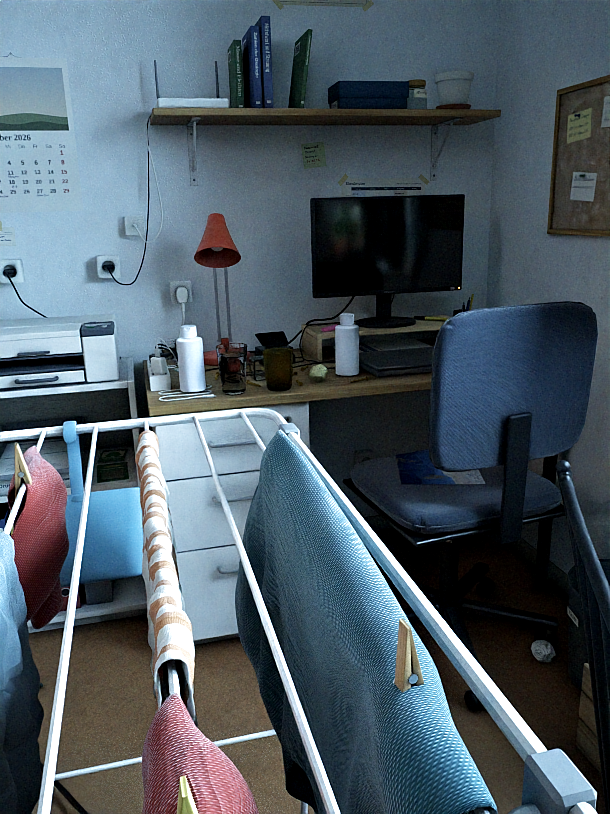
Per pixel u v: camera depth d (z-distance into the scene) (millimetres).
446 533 1616
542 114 2057
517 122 2189
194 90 2067
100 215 2095
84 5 1939
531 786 334
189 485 1763
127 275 2161
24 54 1934
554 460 2048
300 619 587
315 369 1844
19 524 696
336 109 1971
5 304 2095
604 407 1909
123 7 1964
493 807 313
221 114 1899
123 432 2268
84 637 2008
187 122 2019
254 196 2192
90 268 2128
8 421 2168
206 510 1792
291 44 2100
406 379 1854
